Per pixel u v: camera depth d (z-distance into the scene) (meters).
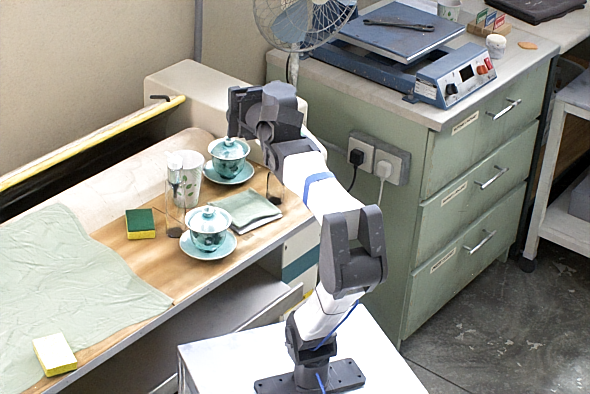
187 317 2.392
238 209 2.229
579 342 3.366
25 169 2.146
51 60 2.396
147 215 2.175
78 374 1.804
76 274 2.028
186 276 2.045
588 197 3.538
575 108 3.273
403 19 3.005
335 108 2.972
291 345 1.781
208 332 2.366
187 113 2.519
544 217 3.596
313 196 1.622
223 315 2.418
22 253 2.040
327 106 2.989
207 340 1.945
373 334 1.986
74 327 1.892
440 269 3.198
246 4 2.906
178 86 2.528
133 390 2.192
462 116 2.830
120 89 2.630
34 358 1.813
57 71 2.426
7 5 2.221
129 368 2.238
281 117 1.712
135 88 2.674
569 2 3.468
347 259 1.544
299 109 2.743
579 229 3.543
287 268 2.545
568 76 4.020
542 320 3.457
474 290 3.582
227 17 2.862
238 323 2.406
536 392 3.152
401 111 2.812
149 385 2.211
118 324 1.908
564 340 3.372
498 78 2.996
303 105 2.748
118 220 2.195
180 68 2.613
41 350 1.791
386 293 3.145
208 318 2.401
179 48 2.752
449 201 3.046
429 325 3.409
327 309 1.653
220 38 2.874
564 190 3.784
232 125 1.870
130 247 2.116
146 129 2.495
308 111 3.046
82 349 1.843
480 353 3.300
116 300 1.967
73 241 2.114
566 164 3.853
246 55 3.002
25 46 2.312
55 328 1.886
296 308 2.665
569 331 3.413
